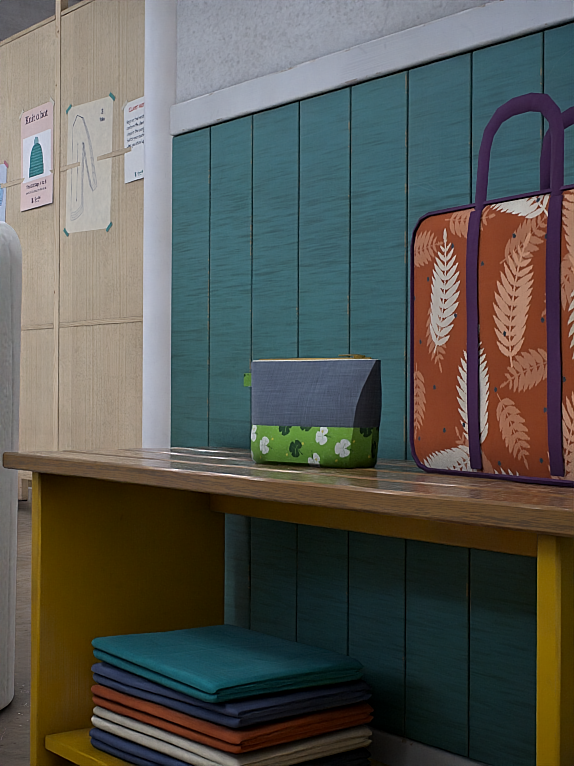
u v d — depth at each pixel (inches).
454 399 51.02
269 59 72.59
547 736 38.67
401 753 62.56
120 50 187.53
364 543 65.18
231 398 74.74
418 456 53.40
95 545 67.94
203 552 72.13
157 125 167.90
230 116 74.72
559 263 45.66
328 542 67.49
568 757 38.65
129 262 185.00
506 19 57.38
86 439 194.93
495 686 57.89
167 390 168.16
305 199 69.28
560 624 38.44
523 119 56.79
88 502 67.68
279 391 58.17
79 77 197.57
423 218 53.07
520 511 38.56
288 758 56.90
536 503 38.59
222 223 75.61
